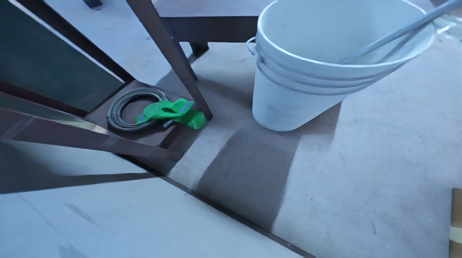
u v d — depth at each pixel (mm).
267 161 483
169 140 418
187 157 512
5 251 108
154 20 197
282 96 293
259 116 484
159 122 449
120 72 515
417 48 197
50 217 151
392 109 533
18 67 365
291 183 447
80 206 185
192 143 535
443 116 505
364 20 280
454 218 373
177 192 387
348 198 417
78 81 481
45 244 124
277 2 260
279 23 307
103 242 150
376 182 430
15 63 358
